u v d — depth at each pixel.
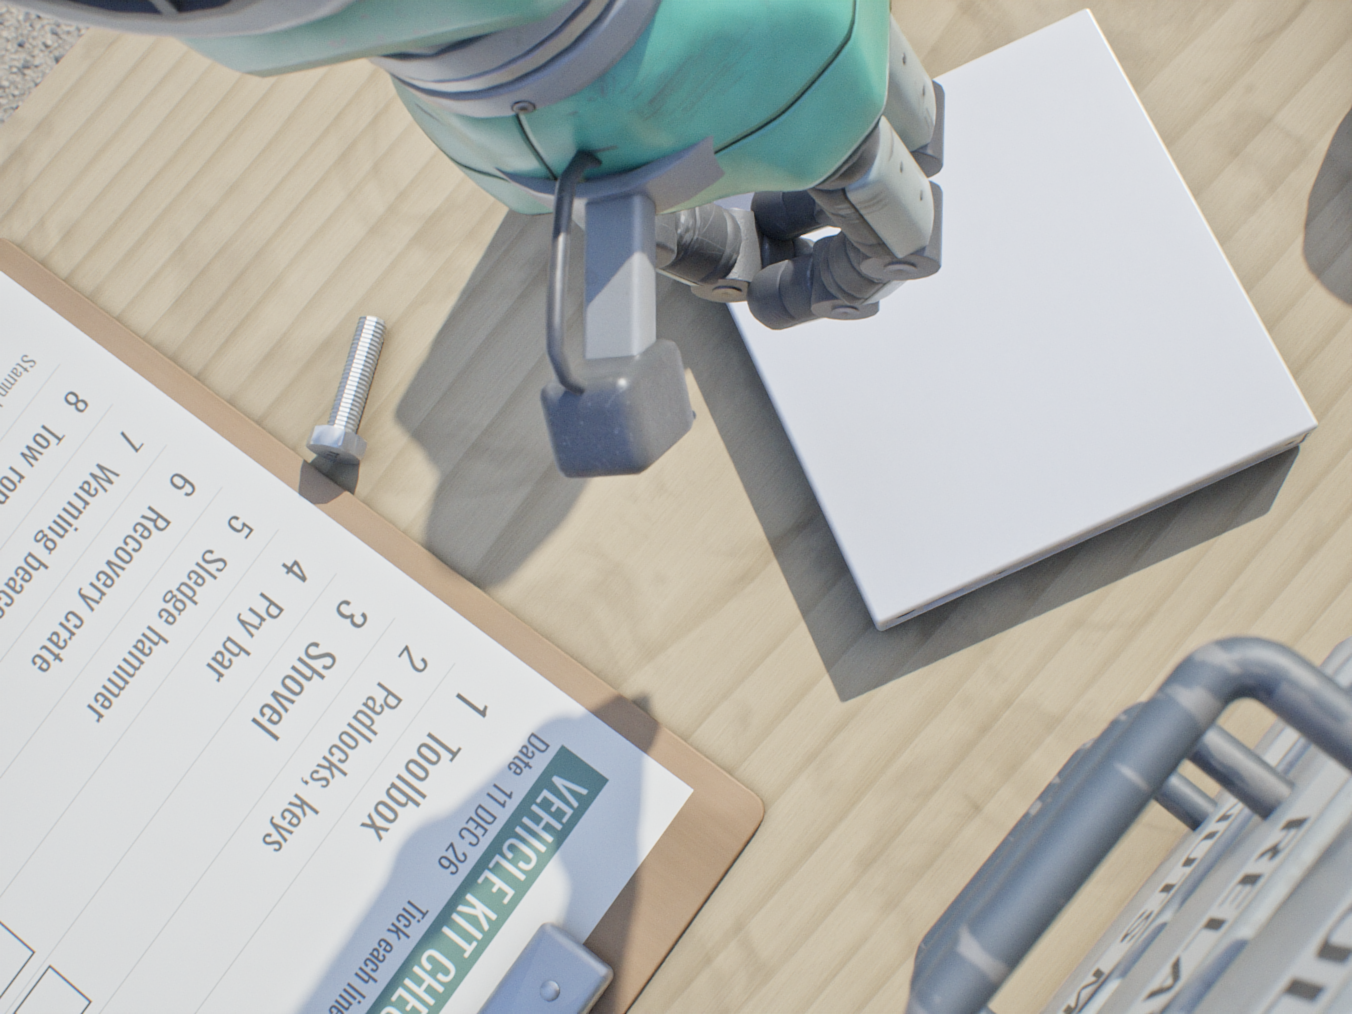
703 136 0.295
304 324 0.558
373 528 0.536
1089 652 0.501
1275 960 0.173
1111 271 0.504
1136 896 0.321
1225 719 0.492
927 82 0.359
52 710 0.539
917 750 0.502
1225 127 0.528
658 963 0.497
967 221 0.513
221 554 0.542
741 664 0.515
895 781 0.502
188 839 0.524
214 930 0.517
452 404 0.545
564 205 0.286
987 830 0.495
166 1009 0.514
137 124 0.582
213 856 0.522
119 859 0.526
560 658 0.519
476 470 0.540
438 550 0.536
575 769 0.511
